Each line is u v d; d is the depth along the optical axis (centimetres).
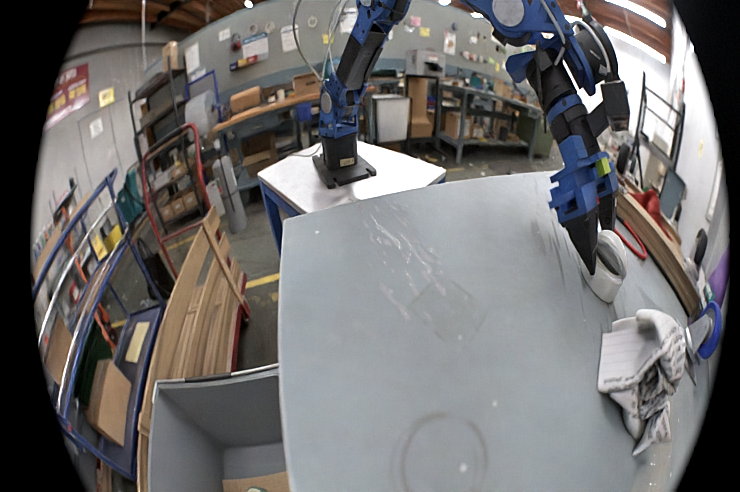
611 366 8.4
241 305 94.2
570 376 10.3
